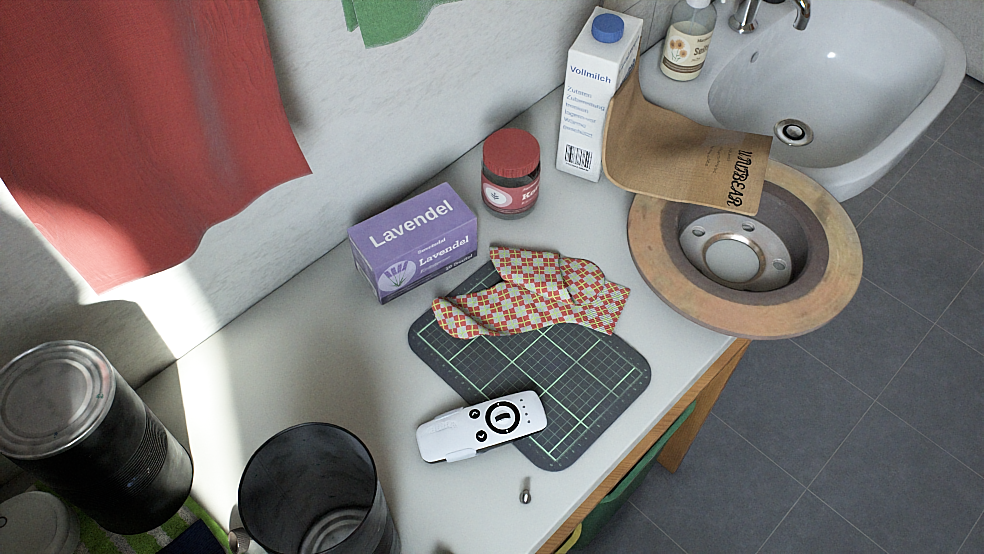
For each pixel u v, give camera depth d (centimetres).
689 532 163.1
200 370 83.6
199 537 72.5
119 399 61.1
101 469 62.0
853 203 214.9
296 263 90.1
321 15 70.1
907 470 171.2
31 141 48.9
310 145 79.6
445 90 91.0
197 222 63.1
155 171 56.8
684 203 91.1
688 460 172.1
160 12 48.4
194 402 81.5
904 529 163.8
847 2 131.6
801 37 135.3
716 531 163.2
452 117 95.5
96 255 58.2
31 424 58.3
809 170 107.5
